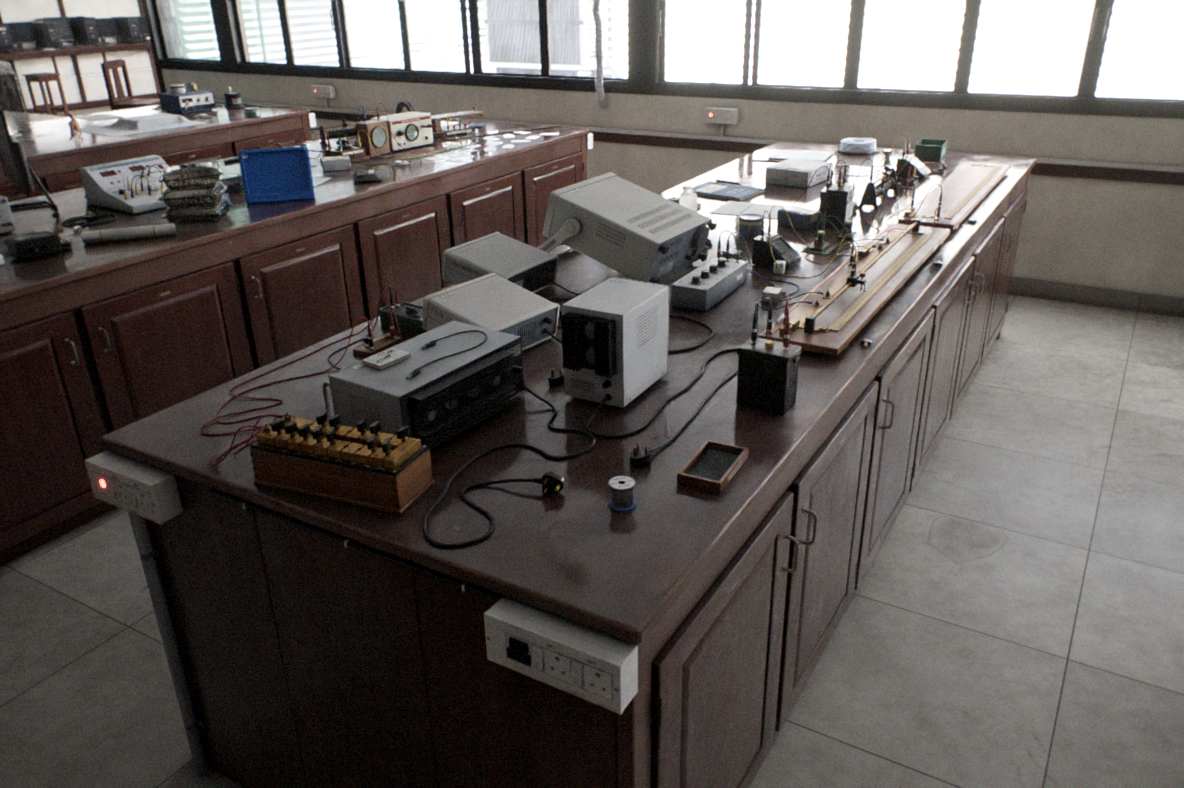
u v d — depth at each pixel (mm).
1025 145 5015
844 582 2518
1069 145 4909
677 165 6110
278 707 1976
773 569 1898
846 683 2479
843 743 2290
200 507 1840
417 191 4349
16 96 9635
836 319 2372
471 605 1513
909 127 5283
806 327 2283
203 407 2044
